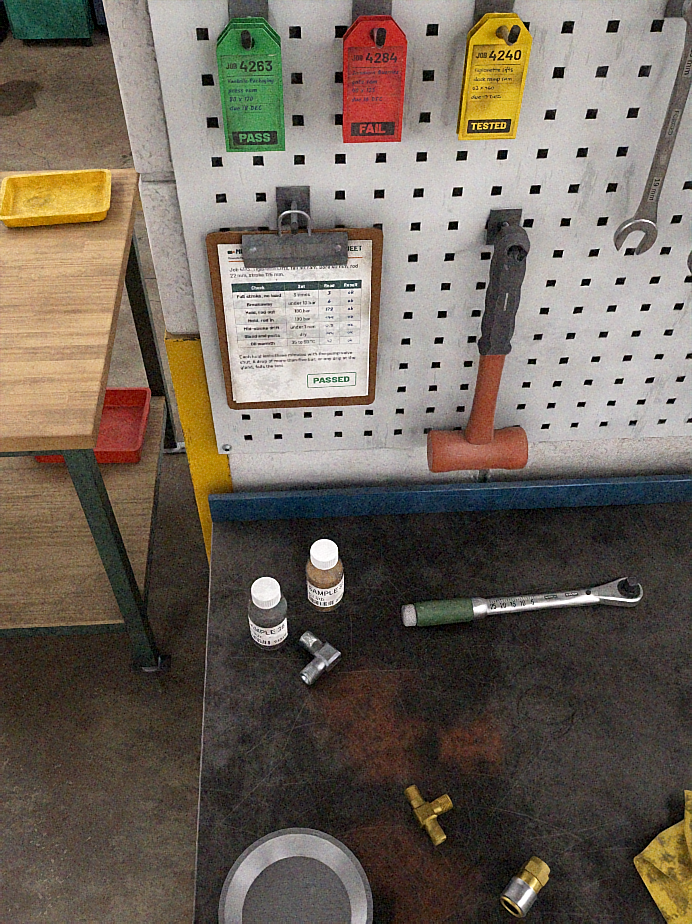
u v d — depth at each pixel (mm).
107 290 1563
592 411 1074
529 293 924
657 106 769
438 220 847
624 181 825
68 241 1660
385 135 731
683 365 1021
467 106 715
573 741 975
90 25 4084
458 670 1031
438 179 812
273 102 691
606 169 814
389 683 1020
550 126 778
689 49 692
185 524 2282
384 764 956
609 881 879
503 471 1192
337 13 692
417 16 697
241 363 926
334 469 1167
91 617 1829
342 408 1044
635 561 1135
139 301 2023
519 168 808
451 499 1164
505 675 1027
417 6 691
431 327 953
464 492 1153
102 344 1467
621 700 1007
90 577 1894
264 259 815
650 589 1107
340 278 849
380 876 880
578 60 733
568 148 795
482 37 673
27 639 2057
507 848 899
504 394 1041
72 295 1553
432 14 697
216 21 691
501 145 789
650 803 930
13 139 3570
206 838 904
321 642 1033
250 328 891
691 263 843
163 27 692
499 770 952
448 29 707
